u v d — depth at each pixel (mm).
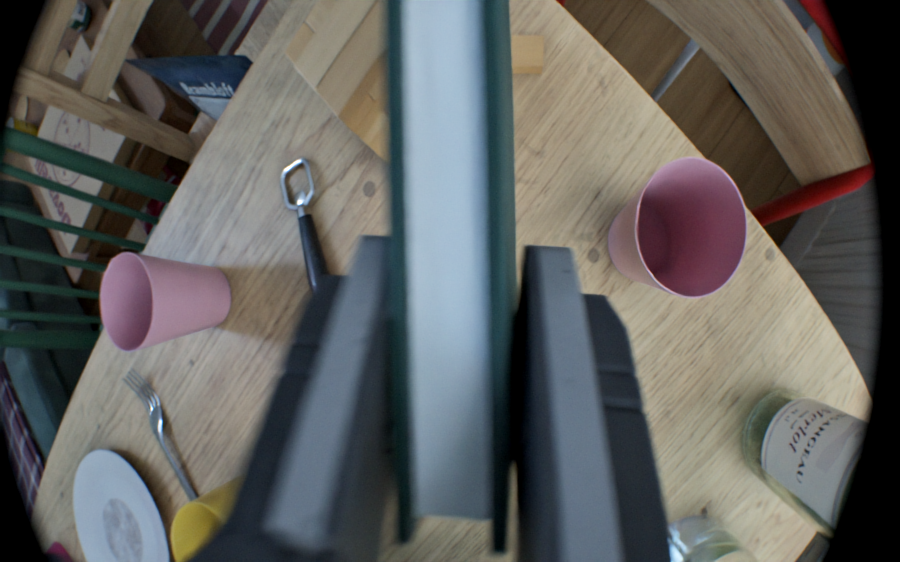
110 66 578
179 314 357
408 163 52
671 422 346
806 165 362
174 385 456
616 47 1049
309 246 397
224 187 440
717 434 337
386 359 50
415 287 52
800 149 359
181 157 781
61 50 935
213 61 465
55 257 656
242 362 435
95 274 1436
